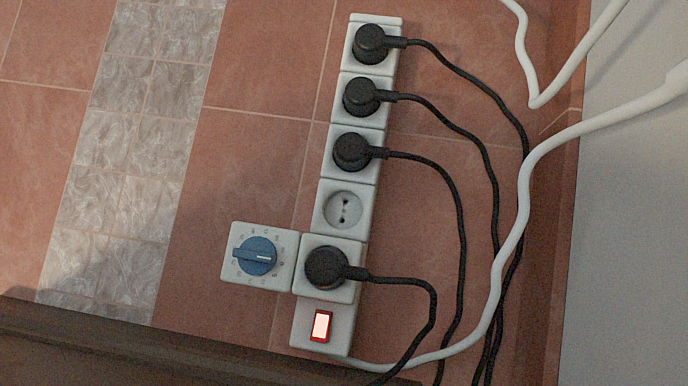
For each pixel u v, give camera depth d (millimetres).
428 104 379
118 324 402
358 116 394
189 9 473
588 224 299
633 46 273
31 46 484
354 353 394
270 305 409
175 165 443
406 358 339
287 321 405
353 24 409
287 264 341
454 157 417
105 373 311
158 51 468
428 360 366
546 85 407
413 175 418
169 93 458
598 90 316
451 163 416
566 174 331
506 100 422
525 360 349
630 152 257
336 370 374
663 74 235
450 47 437
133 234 434
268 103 445
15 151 463
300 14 459
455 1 445
